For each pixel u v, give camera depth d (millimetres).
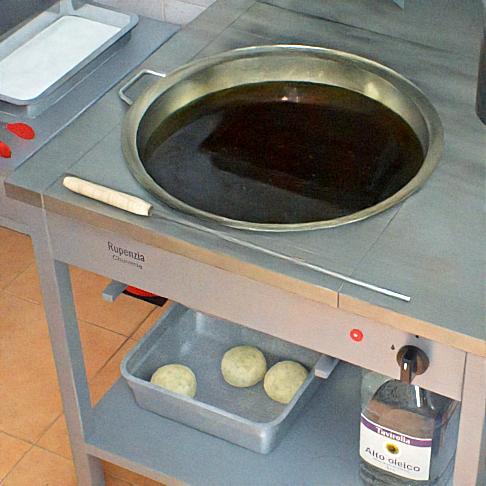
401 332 1690
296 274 1687
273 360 2355
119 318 2768
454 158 1910
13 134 1916
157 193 1807
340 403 2281
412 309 1641
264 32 2183
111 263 1868
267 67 2131
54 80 2012
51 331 2033
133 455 2168
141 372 2255
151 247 1807
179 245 1742
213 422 2167
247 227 1754
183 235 1742
